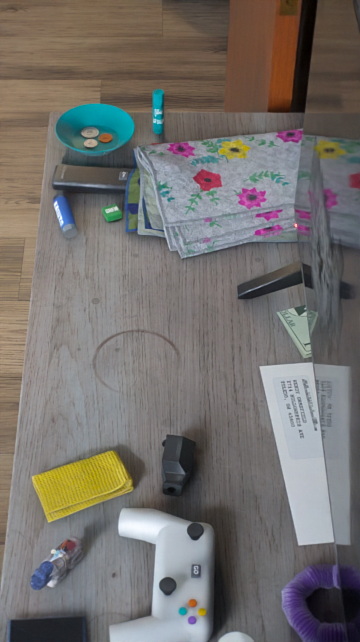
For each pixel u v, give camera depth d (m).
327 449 1.156
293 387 1.315
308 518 1.195
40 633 1.094
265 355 1.351
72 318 1.388
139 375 1.328
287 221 1.491
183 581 1.107
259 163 1.556
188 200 1.502
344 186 1.055
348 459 1.030
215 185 1.525
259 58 1.868
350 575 1.018
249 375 1.329
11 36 3.188
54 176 1.542
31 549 1.169
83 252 1.466
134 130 1.598
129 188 1.528
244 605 1.128
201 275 1.440
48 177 1.566
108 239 1.483
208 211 1.491
